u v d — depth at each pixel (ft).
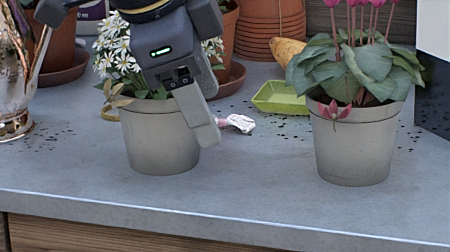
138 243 4.206
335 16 5.723
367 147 4.008
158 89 4.018
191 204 4.002
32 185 4.199
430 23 4.392
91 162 4.383
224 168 4.287
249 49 5.462
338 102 4.081
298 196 4.034
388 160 4.104
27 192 4.149
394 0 3.928
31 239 4.373
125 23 4.024
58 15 3.089
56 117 4.855
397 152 4.377
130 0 2.961
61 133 4.679
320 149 4.095
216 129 3.212
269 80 5.007
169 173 4.235
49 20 3.105
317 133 4.074
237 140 4.542
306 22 5.790
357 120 3.948
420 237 3.707
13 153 4.495
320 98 4.156
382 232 3.751
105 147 4.520
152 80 3.040
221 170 4.270
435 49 4.402
